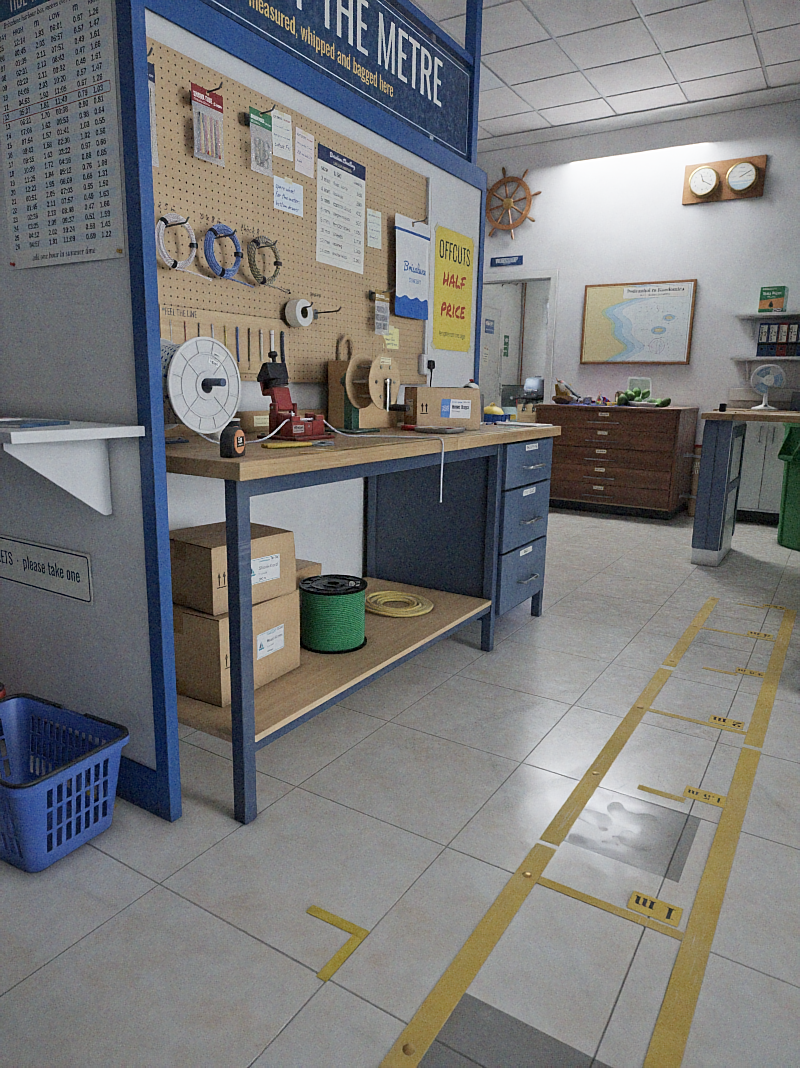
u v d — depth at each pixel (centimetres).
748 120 571.1
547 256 673.7
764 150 568.6
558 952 135.2
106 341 157.4
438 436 238.3
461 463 280.7
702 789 191.2
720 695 250.5
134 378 154.4
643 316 634.7
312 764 199.9
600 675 265.7
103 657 177.1
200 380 177.9
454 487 284.0
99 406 162.3
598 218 643.8
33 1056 112.4
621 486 594.0
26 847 151.1
